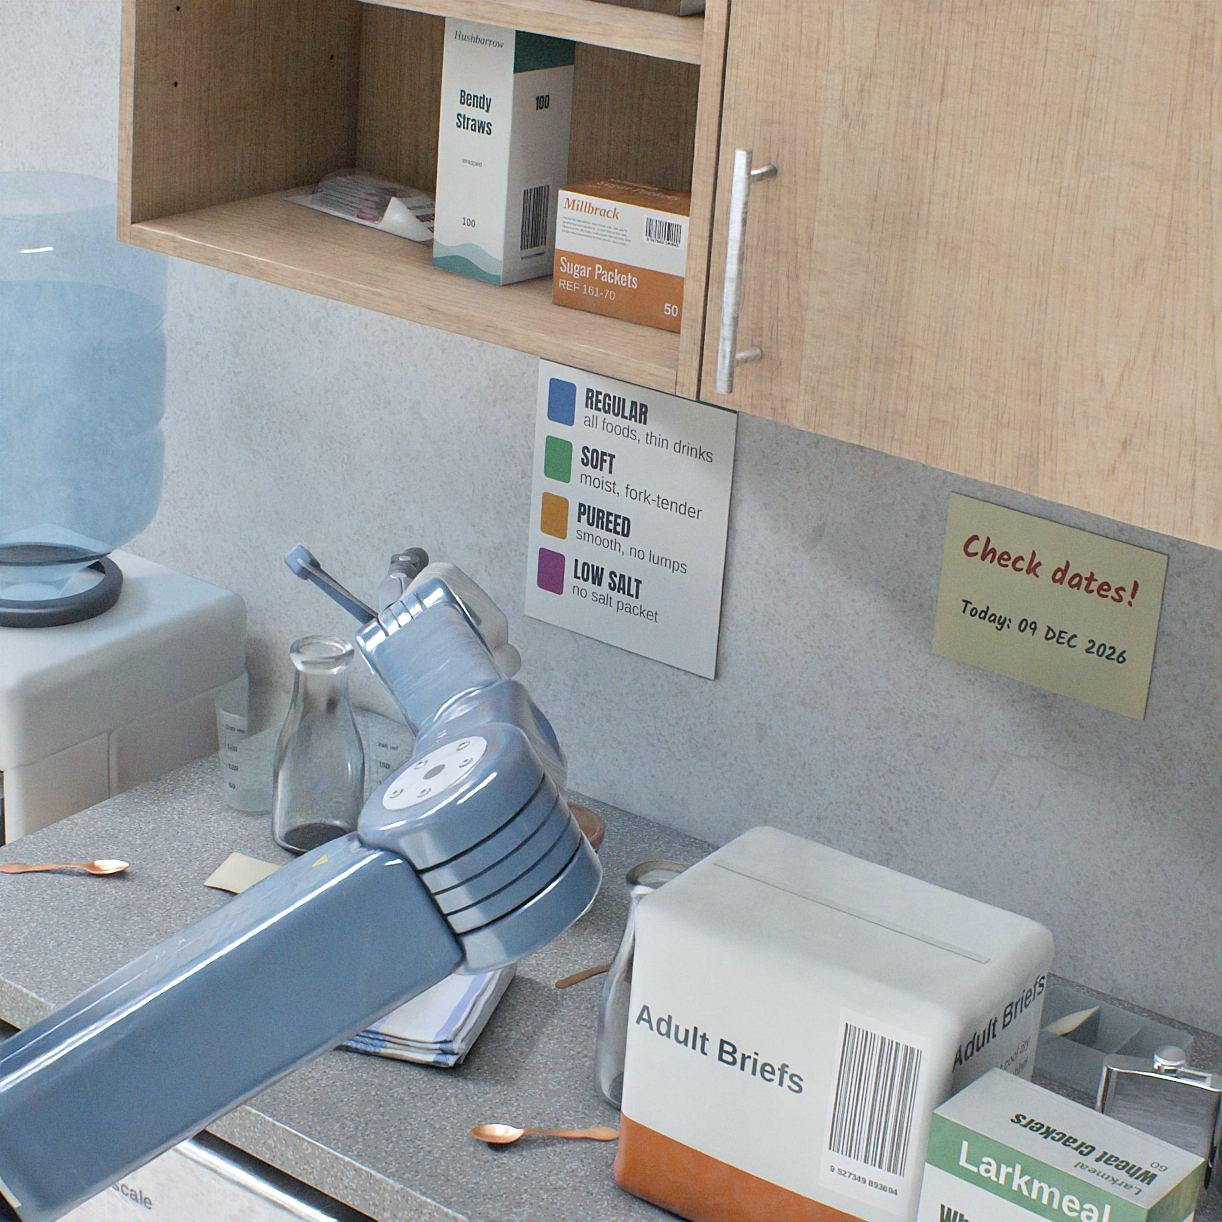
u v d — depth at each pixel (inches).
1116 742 83.87
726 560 91.25
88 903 86.79
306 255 83.85
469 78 80.55
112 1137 58.10
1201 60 62.83
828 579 88.93
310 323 99.99
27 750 95.39
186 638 101.12
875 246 69.77
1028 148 66.31
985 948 68.87
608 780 97.01
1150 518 66.99
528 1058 79.99
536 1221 72.01
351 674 103.48
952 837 88.61
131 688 99.24
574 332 77.60
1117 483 67.30
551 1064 79.76
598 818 89.08
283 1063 58.62
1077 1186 62.26
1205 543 66.23
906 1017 66.07
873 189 69.34
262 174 90.98
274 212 88.95
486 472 96.67
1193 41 62.82
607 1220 72.30
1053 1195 62.80
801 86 69.81
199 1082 58.27
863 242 69.96
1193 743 82.20
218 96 88.06
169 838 91.60
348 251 84.65
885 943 68.79
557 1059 80.05
